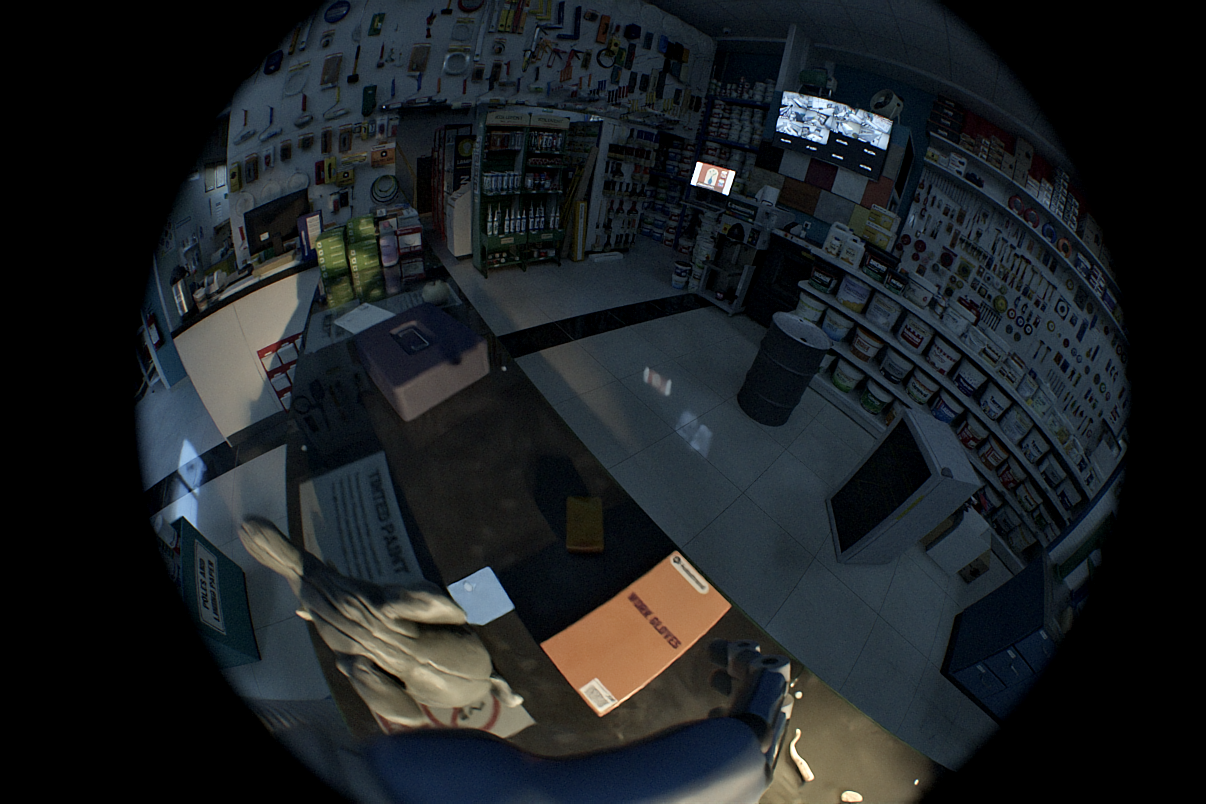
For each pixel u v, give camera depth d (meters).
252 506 0.929
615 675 0.303
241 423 1.120
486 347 0.674
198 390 0.733
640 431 2.103
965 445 1.834
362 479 0.452
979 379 1.633
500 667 0.306
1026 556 1.286
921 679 0.857
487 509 0.486
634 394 2.369
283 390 1.346
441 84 1.837
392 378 0.524
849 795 0.123
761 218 3.025
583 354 2.632
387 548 0.381
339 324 0.755
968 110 1.430
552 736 0.245
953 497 1.051
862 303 2.371
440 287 0.884
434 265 1.187
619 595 0.389
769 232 3.180
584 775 0.055
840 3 1.107
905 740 0.562
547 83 2.490
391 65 1.342
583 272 4.011
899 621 1.199
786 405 2.233
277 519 0.979
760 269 3.548
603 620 0.359
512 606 0.378
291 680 0.431
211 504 0.725
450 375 0.615
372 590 0.192
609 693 0.283
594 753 0.069
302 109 0.965
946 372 1.911
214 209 1.175
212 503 0.735
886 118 1.942
